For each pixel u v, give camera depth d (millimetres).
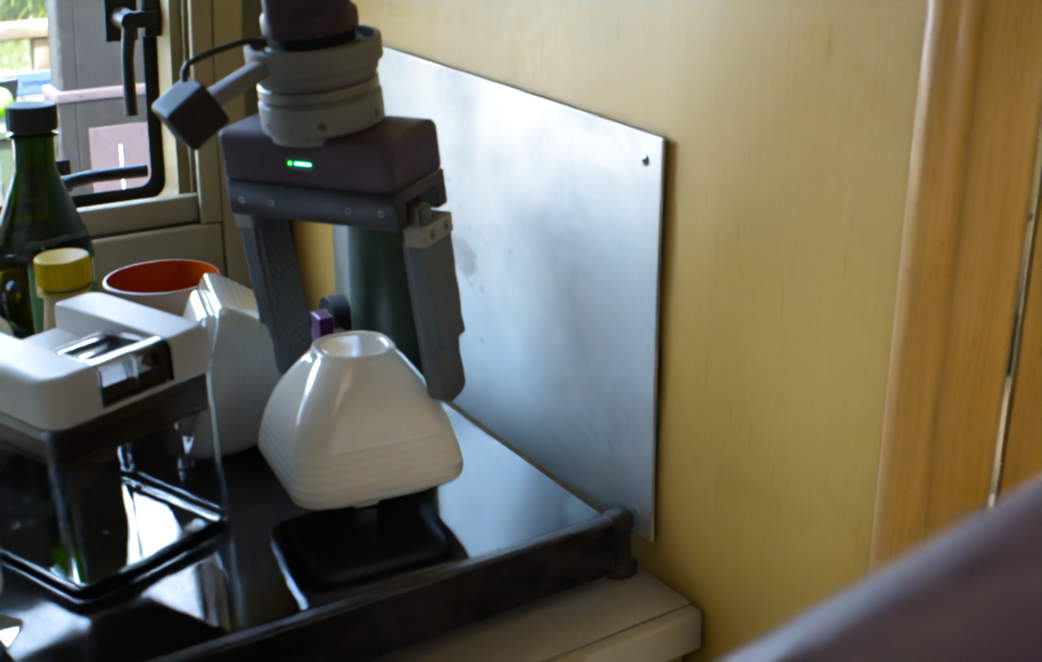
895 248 571
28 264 694
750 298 648
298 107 586
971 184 549
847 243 591
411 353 761
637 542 774
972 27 517
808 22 577
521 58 750
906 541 607
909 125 549
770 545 682
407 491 675
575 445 790
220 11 939
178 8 937
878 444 606
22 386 531
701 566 732
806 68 584
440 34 814
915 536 609
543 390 803
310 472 636
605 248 720
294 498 640
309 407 641
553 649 680
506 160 776
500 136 776
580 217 731
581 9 697
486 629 688
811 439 639
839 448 626
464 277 847
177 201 974
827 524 645
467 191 819
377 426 657
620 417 747
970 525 182
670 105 659
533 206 765
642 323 710
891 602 179
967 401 588
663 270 694
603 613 720
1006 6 520
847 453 623
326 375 647
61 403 535
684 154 660
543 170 748
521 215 777
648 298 701
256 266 658
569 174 730
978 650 174
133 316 612
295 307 685
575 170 724
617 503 771
